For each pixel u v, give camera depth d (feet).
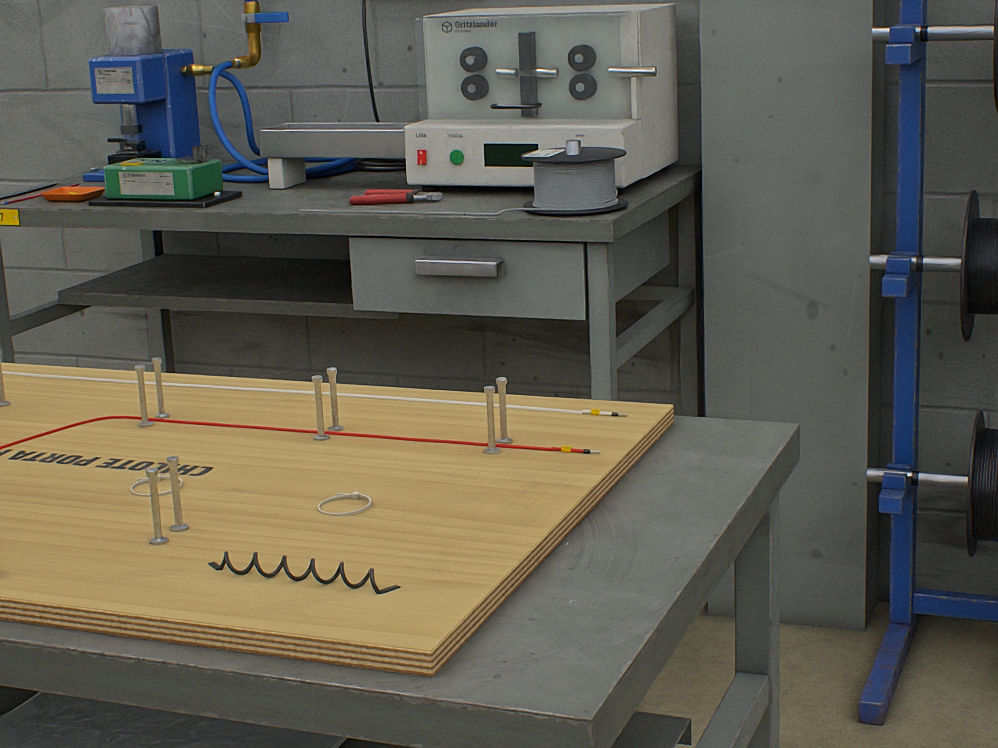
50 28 11.715
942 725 8.899
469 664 3.369
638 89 9.204
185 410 5.093
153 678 3.472
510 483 4.284
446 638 3.372
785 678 9.540
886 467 10.316
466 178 9.386
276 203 9.428
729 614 10.418
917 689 9.328
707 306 9.956
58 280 12.243
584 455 4.485
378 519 4.063
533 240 8.673
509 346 11.045
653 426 4.730
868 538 10.058
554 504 4.113
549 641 3.461
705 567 3.885
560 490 4.214
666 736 4.418
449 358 11.230
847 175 9.454
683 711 9.197
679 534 4.035
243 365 11.843
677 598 3.658
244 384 5.363
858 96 9.319
